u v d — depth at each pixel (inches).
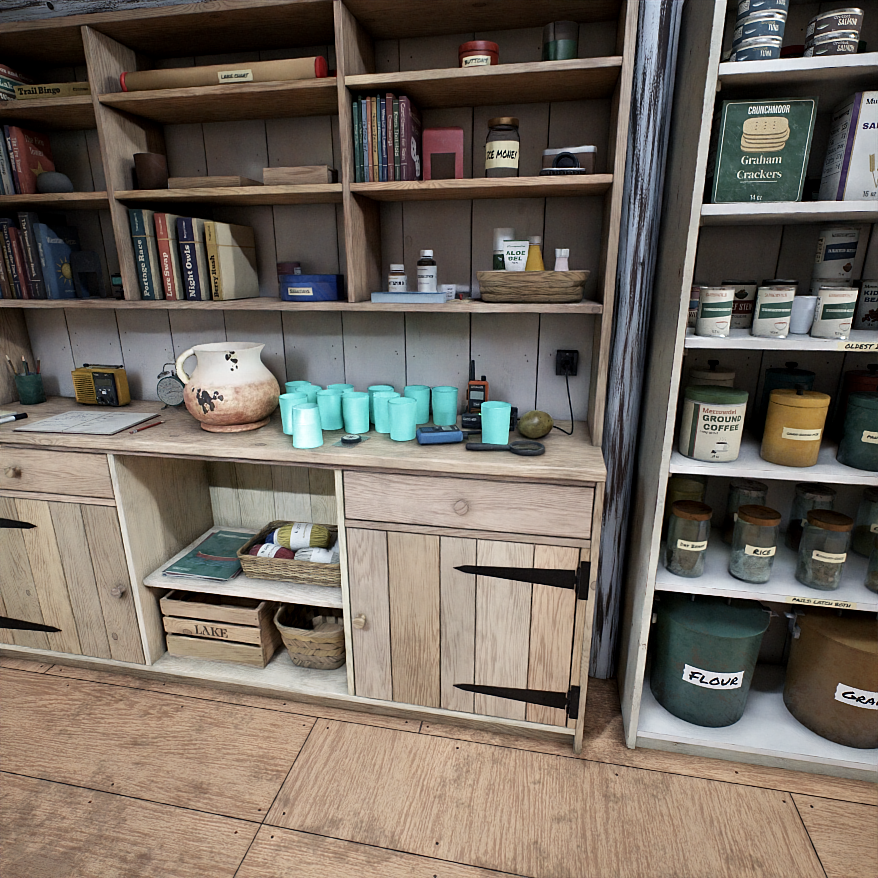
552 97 53.51
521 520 51.55
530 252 55.26
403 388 62.08
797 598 50.48
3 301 62.89
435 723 61.83
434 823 50.72
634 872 46.55
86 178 67.06
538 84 49.66
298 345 67.83
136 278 60.54
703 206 43.11
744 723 58.60
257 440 56.67
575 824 50.57
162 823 50.84
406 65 56.77
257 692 65.77
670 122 53.35
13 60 61.41
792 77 41.10
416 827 50.37
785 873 46.42
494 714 58.46
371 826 50.48
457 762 56.95
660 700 60.92
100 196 57.16
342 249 63.40
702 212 43.24
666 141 54.19
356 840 49.25
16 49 58.33
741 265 55.98
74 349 74.30
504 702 57.78
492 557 53.24
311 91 51.34
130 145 58.68
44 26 53.18
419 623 57.05
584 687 55.36
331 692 62.11
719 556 57.42
